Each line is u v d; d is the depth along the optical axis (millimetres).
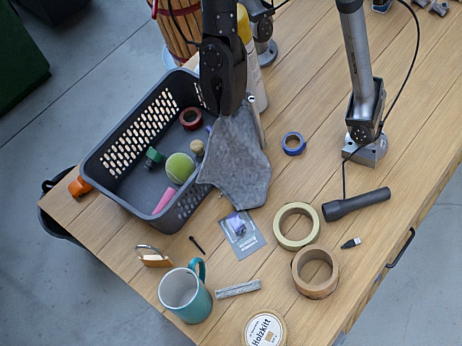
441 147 1025
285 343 794
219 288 896
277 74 1128
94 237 949
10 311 1718
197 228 953
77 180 983
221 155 928
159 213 853
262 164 954
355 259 915
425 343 1633
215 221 959
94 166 928
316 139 1042
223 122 873
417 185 985
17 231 1861
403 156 1017
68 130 2074
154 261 892
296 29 1193
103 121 2091
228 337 855
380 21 1199
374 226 946
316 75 1124
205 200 981
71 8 2279
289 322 864
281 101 1092
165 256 889
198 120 1046
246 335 794
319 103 1087
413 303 1696
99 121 2092
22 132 2075
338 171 1005
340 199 939
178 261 922
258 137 1049
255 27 1033
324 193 982
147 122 1074
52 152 2024
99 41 2309
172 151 1032
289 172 1006
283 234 942
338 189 985
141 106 971
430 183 986
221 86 852
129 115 954
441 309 1684
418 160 1012
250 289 886
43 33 2342
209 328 863
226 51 776
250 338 791
